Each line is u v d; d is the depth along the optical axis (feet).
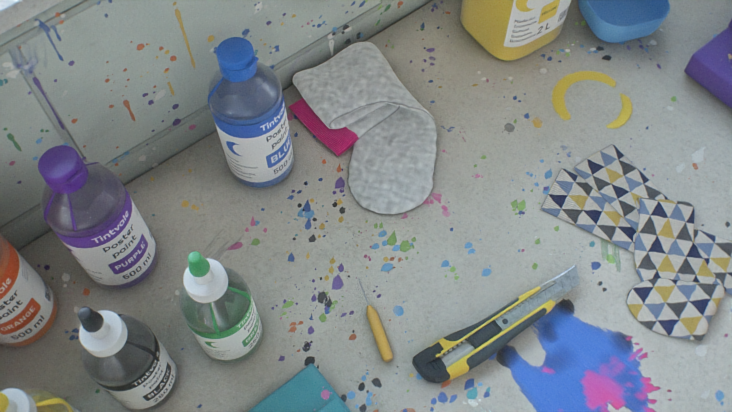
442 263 2.427
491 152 2.664
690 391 2.199
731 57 2.729
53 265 2.431
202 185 2.594
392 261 2.433
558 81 2.836
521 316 2.273
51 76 2.061
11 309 2.081
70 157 1.925
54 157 1.925
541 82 2.835
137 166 2.586
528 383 2.216
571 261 2.431
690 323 2.289
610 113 2.755
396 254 2.447
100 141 2.377
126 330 1.881
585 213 2.515
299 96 2.805
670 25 2.994
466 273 2.409
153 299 2.366
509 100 2.790
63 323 2.323
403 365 2.247
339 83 2.727
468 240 2.474
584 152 2.662
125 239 2.166
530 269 2.416
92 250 2.116
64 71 2.080
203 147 2.680
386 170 2.596
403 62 2.893
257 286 2.388
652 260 2.415
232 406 2.184
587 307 2.345
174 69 2.370
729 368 2.235
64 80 2.103
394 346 2.279
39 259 2.443
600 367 2.241
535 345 2.280
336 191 2.578
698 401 2.183
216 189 2.585
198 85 2.500
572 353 2.265
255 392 2.206
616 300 2.358
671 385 2.210
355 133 2.663
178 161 2.648
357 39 2.930
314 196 2.568
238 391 2.208
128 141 2.465
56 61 2.036
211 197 2.568
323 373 2.235
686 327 2.287
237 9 2.368
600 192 2.554
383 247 2.461
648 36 2.961
